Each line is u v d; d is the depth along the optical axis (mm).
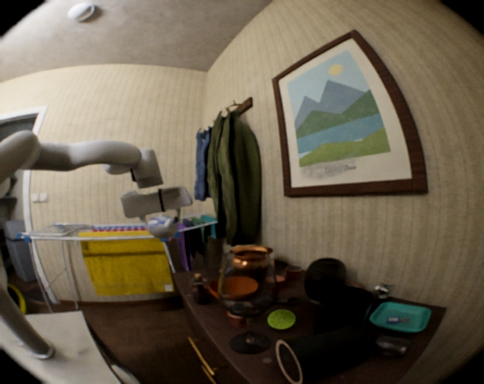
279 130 672
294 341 157
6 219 1202
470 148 177
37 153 217
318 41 440
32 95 736
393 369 74
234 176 762
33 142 192
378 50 278
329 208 523
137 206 480
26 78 606
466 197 197
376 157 377
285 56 610
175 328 938
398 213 342
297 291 440
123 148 371
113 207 1218
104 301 1065
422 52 173
